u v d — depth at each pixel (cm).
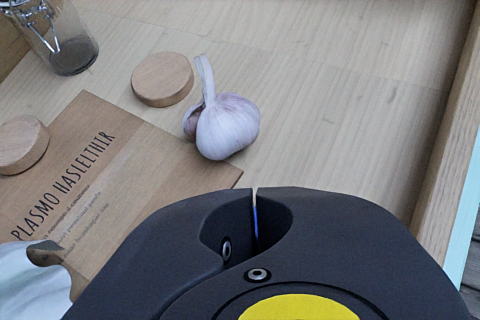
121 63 36.8
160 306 6.5
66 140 33.0
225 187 28.7
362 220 9.1
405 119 29.5
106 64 37.1
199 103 29.0
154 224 9.7
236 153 30.4
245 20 37.0
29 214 30.2
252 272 7.1
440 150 22.7
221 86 33.7
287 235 8.6
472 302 92.6
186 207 11.1
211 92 27.4
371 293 6.4
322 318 5.8
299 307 6.1
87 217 29.3
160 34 37.9
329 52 33.6
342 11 35.6
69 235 28.8
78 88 36.2
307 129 30.4
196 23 37.8
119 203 29.4
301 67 33.3
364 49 33.2
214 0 38.9
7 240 29.4
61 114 34.4
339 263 7.3
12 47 38.0
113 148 31.9
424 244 19.9
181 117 32.8
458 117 22.9
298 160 29.3
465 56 27.1
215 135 26.5
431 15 33.8
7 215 30.4
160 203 28.9
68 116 34.2
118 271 7.6
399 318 5.7
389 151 28.5
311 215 9.7
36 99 36.3
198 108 28.3
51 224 29.5
